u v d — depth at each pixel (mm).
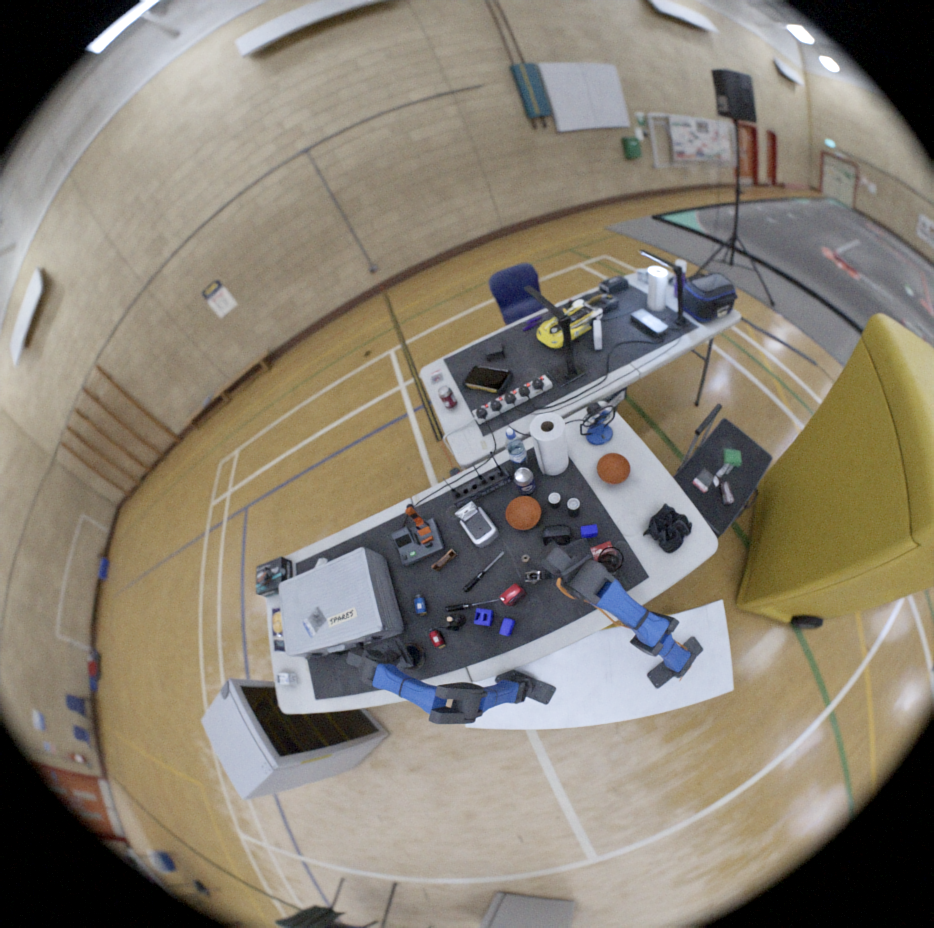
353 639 806
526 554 922
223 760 548
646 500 910
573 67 2270
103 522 4377
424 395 2725
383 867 503
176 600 2327
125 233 1990
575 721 647
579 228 4083
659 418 1834
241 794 435
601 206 4587
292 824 716
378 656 642
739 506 937
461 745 1089
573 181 4126
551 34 1746
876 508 297
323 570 986
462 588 952
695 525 795
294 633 860
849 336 1348
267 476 2908
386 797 914
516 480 1001
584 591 507
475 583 941
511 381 1427
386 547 1134
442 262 4707
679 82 2245
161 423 4525
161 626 2159
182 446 4750
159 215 2195
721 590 1120
